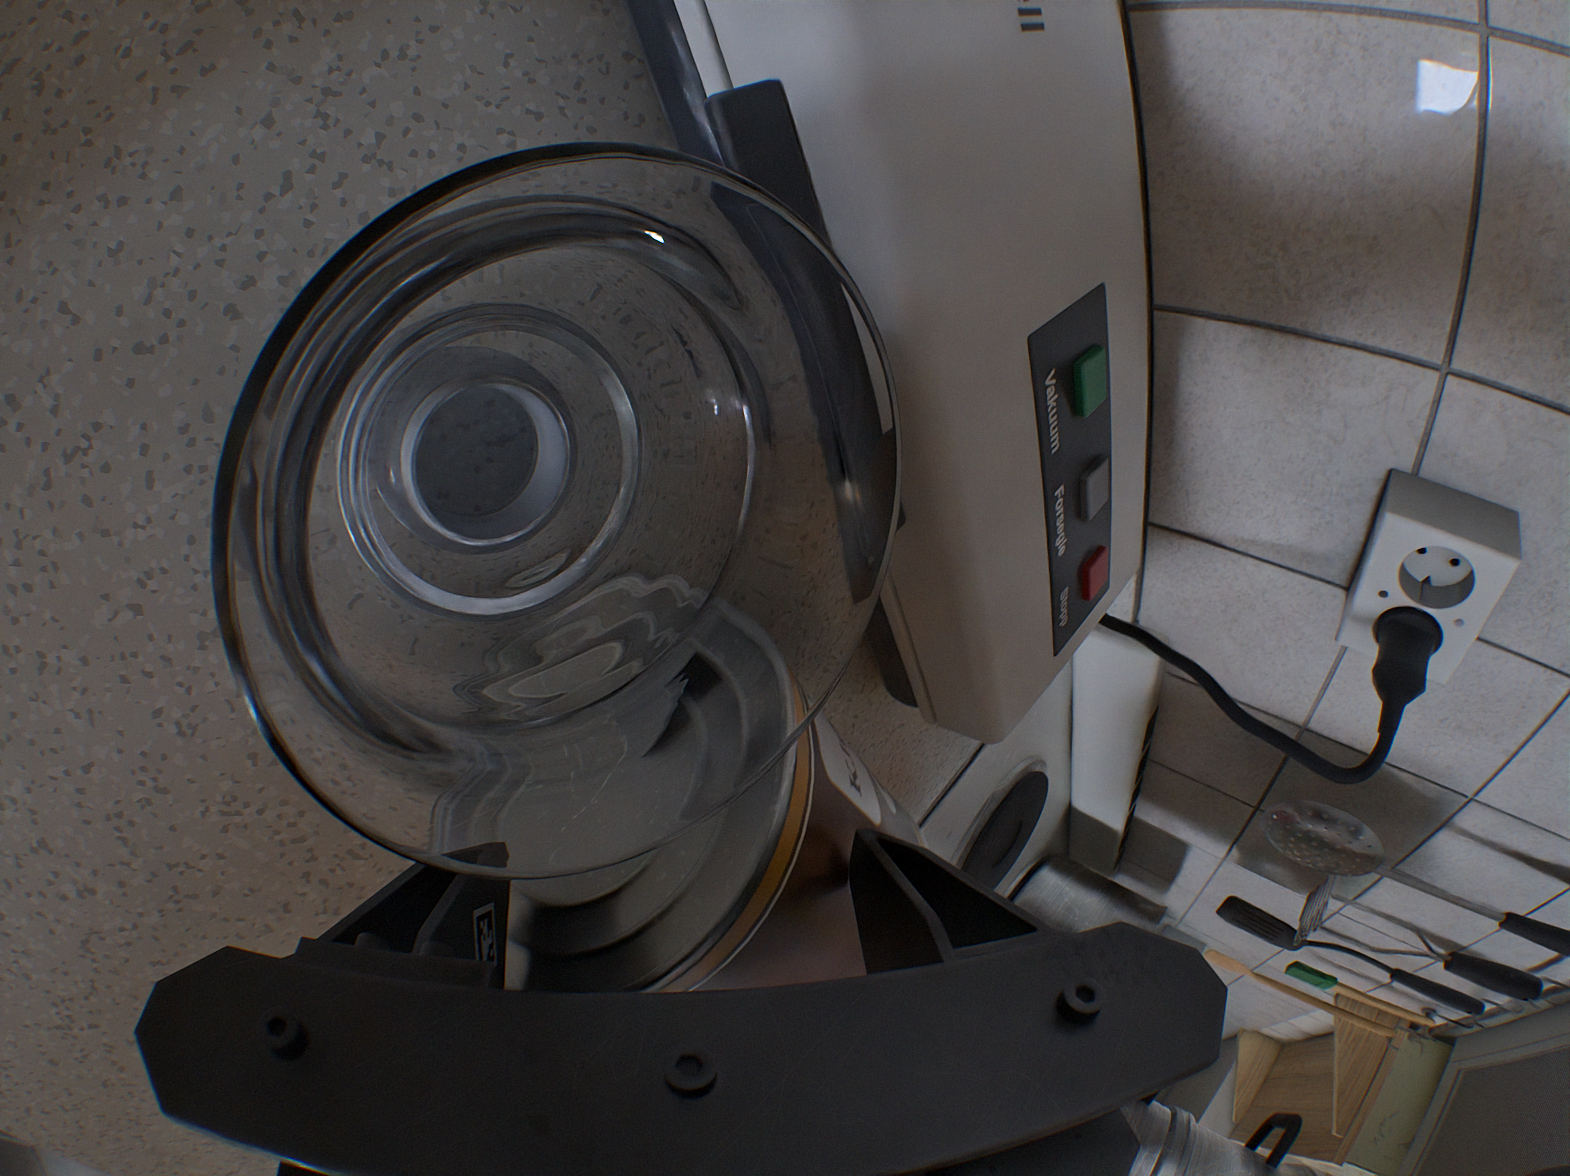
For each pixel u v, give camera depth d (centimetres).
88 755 6.4
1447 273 17.3
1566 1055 25.9
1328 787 41.9
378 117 8.2
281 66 6.1
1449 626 23.3
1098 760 58.7
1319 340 23.7
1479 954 38.2
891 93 10.1
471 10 8.4
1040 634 24.0
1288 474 29.4
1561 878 27.1
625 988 8.6
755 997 5.0
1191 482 34.3
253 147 6.5
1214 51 17.7
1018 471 18.3
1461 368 19.2
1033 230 14.7
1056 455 19.5
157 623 7.8
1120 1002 5.3
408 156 9.1
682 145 12.5
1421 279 18.4
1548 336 15.3
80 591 6.1
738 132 9.7
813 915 11.5
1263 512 32.0
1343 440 25.8
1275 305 24.1
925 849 11.4
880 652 25.4
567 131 11.4
